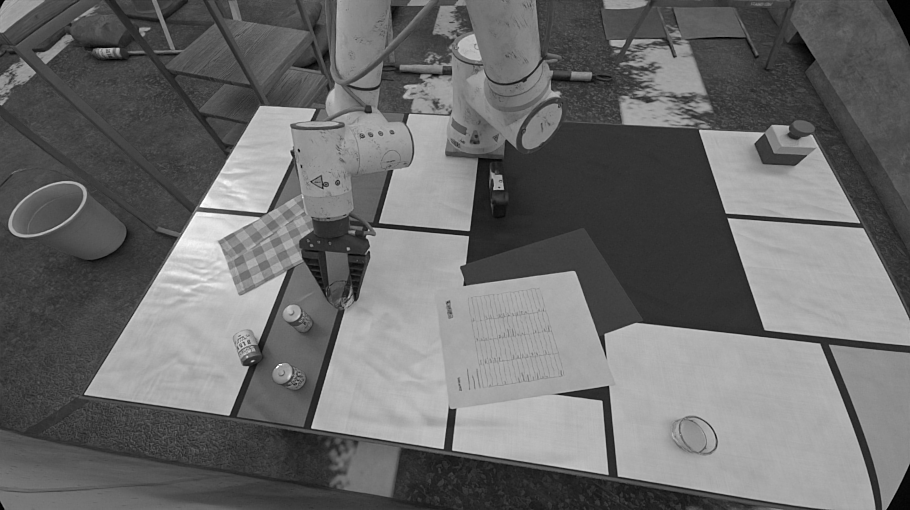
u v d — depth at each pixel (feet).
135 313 2.247
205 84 7.481
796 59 7.038
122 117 7.027
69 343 4.691
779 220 2.394
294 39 5.336
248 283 2.318
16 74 7.960
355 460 3.863
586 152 2.785
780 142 2.512
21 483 1.772
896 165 5.165
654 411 1.840
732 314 2.082
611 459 1.741
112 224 5.245
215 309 2.238
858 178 5.508
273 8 8.993
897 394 1.833
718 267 2.238
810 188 2.516
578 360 1.984
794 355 1.954
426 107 6.798
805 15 7.080
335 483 3.766
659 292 2.170
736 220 2.409
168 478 2.645
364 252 1.979
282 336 2.130
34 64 2.697
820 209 2.424
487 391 1.923
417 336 2.096
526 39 1.634
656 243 2.345
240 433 4.051
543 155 2.788
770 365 1.932
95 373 2.065
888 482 1.640
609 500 3.595
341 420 1.881
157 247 5.412
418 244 2.419
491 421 1.849
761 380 1.896
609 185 2.609
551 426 1.825
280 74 5.078
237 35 5.454
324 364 2.035
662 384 1.904
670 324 2.067
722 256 2.276
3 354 4.651
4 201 6.020
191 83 7.517
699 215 2.442
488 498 3.644
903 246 4.892
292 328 2.153
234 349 2.101
